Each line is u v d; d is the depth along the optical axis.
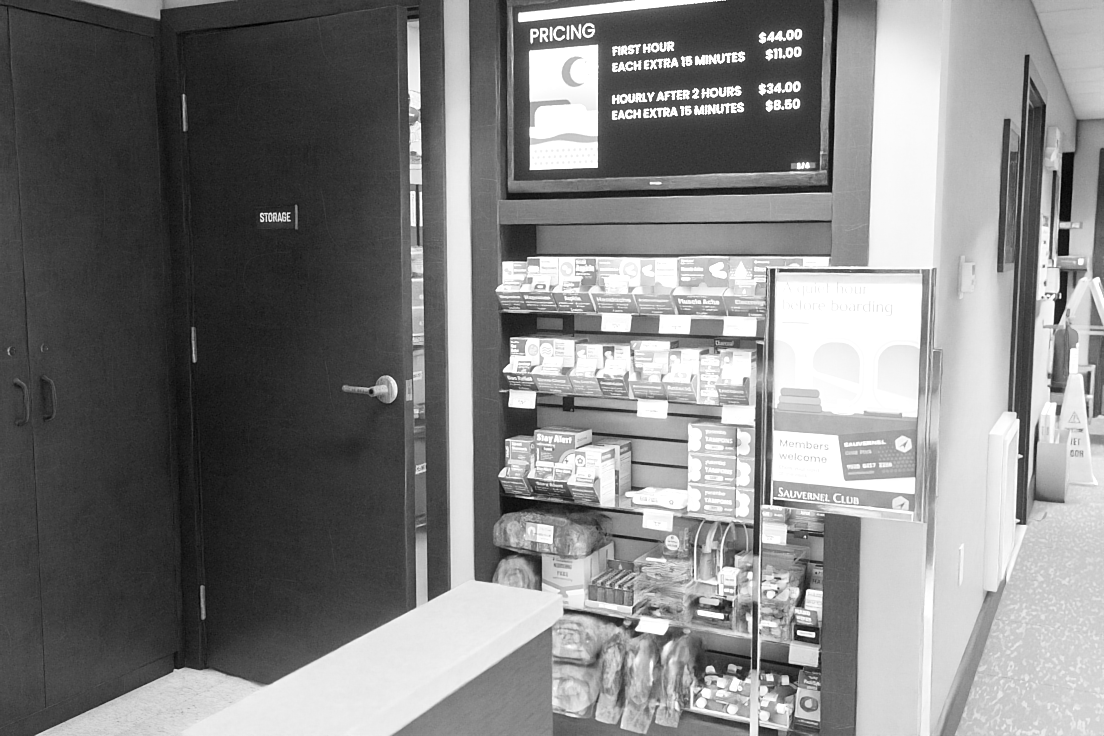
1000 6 3.618
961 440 3.290
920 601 2.707
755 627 2.675
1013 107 4.211
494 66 3.077
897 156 2.629
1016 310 4.623
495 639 1.588
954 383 3.085
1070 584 4.787
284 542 3.566
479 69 3.100
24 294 3.227
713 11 2.807
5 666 3.235
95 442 3.474
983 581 4.063
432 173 3.204
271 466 3.568
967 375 3.347
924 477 2.460
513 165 3.111
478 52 3.096
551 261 3.074
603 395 3.045
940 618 3.046
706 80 2.833
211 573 3.781
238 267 3.567
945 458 2.991
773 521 2.857
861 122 2.642
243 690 3.660
